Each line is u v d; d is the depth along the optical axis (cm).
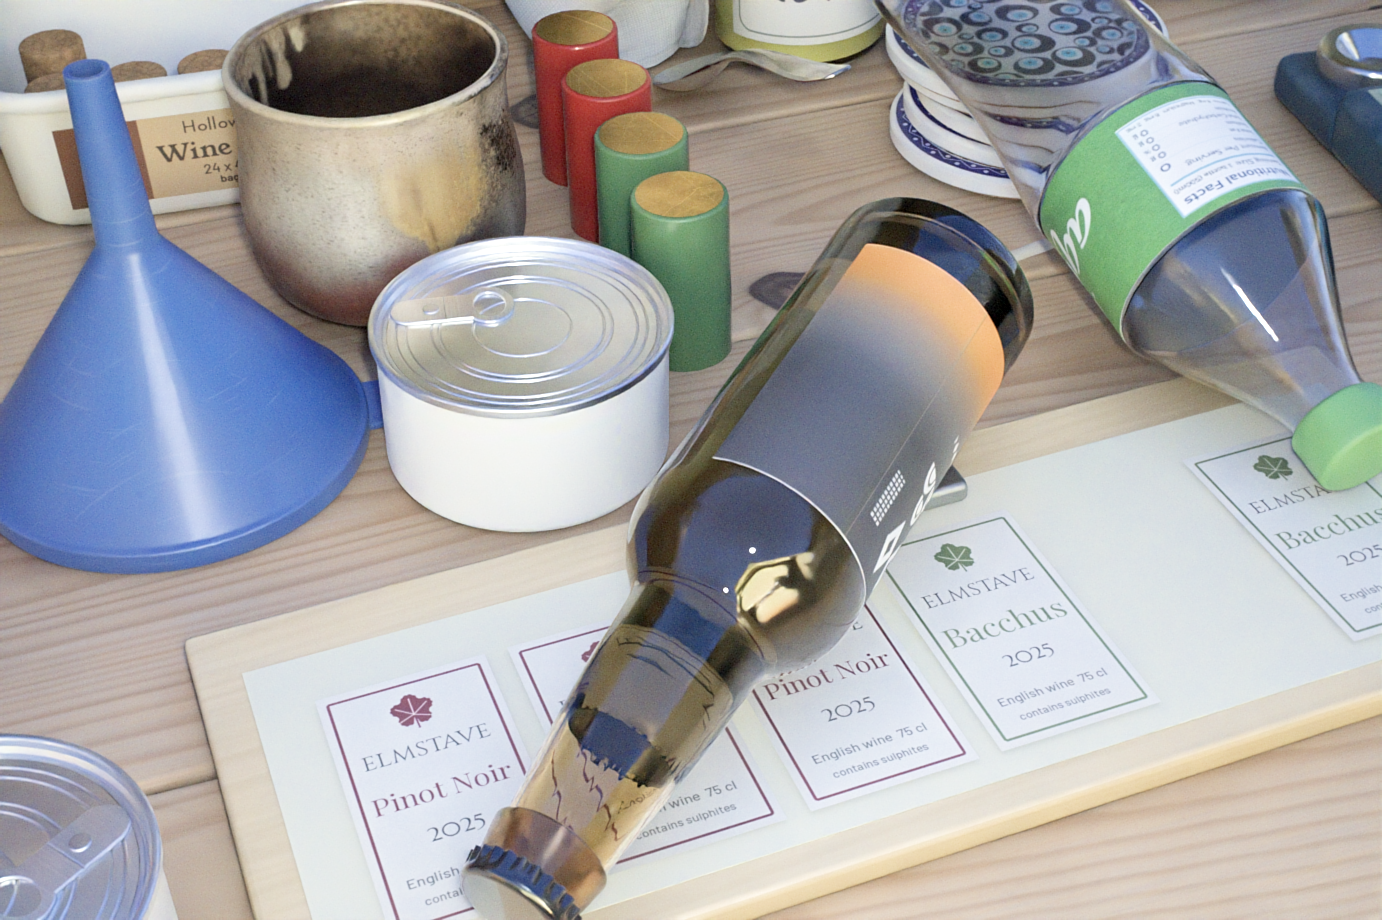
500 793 46.0
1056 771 46.3
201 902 45.0
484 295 56.6
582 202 66.3
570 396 52.9
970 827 45.1
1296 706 47.8
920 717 47.6
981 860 45.4
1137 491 54.4
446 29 62.9
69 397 53.8
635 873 44.1
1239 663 49.0
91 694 50.4
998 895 44.6
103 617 52.6
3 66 71.4
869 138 72.2
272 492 54.7
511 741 47.3
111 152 51.5
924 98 69.7
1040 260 65.4
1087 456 55.6
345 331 63.1
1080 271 57.8
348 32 63.4
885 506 46.9
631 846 44.6
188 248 67.3
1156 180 55.0
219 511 54.0
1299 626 50.0
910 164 70.7
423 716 48.0
